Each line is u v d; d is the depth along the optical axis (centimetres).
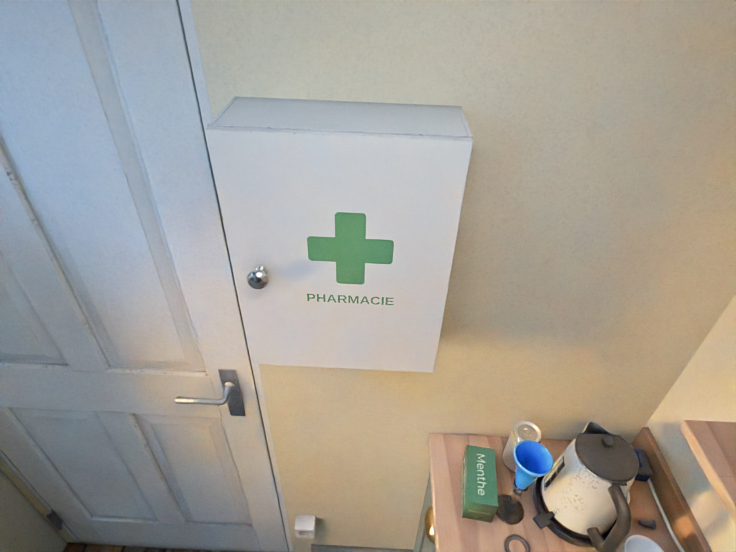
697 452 67.2
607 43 61.0
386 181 59.7
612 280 85.5
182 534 163.5
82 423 122.7
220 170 59.6
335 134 56.2
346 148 57.1
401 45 62.2
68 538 169.4
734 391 85.6
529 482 89.7
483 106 66.7
